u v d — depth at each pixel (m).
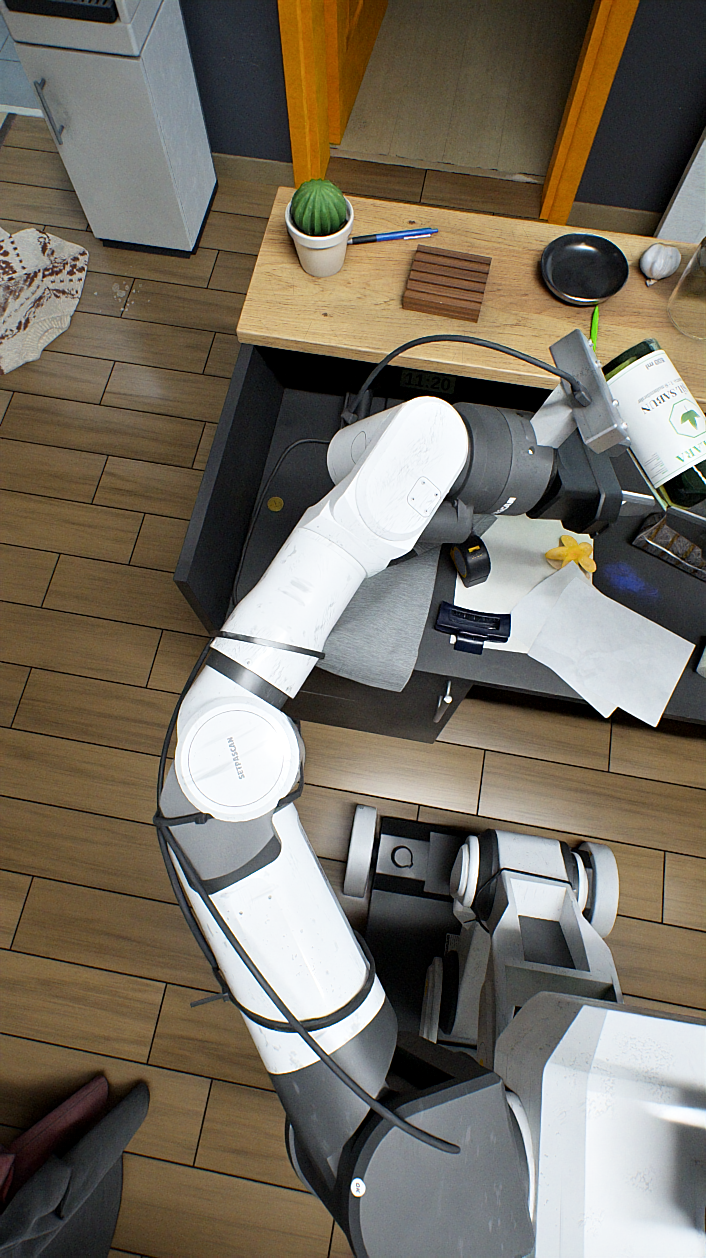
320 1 1.933
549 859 1.065
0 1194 1.021
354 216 0.990
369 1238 0.376
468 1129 0.412
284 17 1.871
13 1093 1.493
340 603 0.496
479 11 2.660
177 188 2.033
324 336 0.920
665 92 1.889
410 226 0.984
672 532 1.015
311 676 1.240
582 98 1.941
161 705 1.771
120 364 2.118
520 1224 0.405
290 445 1.136
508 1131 0.420
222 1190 1.437
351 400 1.135
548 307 0.937
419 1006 1.397
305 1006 0.420
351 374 1.133
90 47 1.679
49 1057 1.515
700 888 1.630
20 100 2.497
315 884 0.450
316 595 0.480
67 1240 1.114
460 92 2.513
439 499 0.489
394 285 0.949
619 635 1.034
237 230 2.296
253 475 1.069
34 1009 1.545
